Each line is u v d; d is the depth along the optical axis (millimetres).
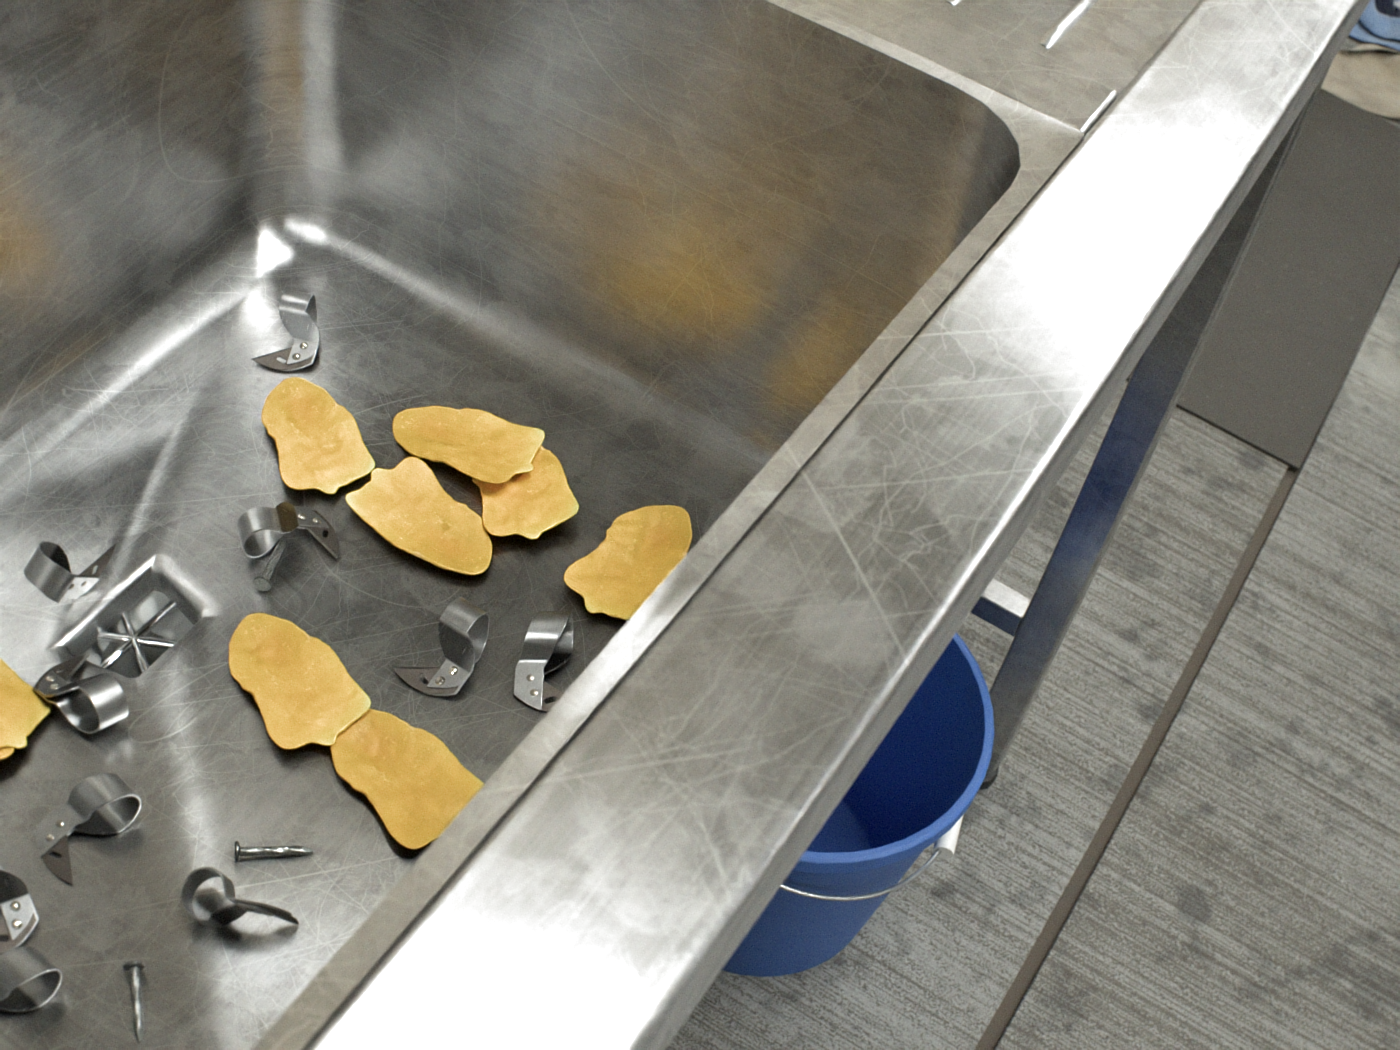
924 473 518
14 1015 617
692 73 728
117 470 799
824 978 1399
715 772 438
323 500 805
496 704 743
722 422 847
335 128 869
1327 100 2422
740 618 472
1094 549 1288
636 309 835
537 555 801
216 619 753
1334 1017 1433
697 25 710
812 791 439
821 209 736
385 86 833
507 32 769
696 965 403
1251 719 1640
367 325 884
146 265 841
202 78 804
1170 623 1707
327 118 865
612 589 786
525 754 434
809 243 752
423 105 827
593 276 837
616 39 738
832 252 748
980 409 540
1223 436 1903
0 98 690
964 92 661
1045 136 648
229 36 805
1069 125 656
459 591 781
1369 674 1700
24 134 715
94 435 810
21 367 792
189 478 803
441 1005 386
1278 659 1696
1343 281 2127
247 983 642
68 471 793
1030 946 1444
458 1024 383
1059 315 577
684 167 763
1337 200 2249
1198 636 1701
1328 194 2255
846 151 710
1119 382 598
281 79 844
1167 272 602
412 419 844
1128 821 1542
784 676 461
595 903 409
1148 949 1456
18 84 695
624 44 738
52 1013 620
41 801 680
